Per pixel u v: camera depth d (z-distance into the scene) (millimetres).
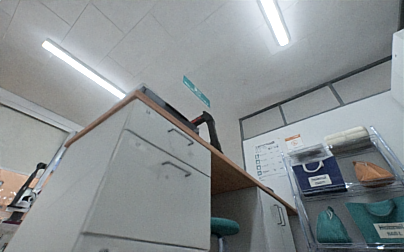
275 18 1986
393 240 1362
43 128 3279
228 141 4048
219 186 1386
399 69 1690
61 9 2054
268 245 1116
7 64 2653
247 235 1216
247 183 1321
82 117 3546
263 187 1400
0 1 2024
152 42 2313
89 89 2971
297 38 2216
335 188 1676
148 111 699
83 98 3137
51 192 711
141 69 2637
